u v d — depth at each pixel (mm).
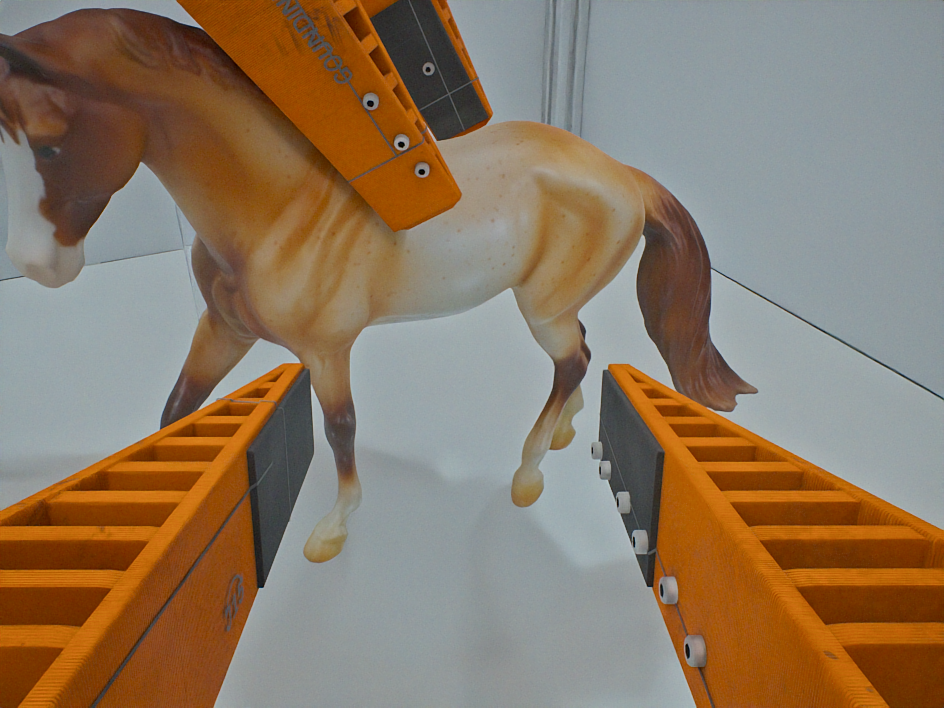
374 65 162
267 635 335
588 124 764
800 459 99
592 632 336
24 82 141
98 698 61
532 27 736
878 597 71
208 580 88
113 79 150
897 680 63
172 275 643
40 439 454
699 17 599
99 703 61
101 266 659
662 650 328
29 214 152
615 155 735
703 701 88
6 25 561
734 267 626
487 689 312
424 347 542
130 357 532
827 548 80
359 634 336
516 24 728
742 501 88
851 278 527
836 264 535
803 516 89
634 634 335
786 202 563
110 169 157
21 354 536
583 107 765
